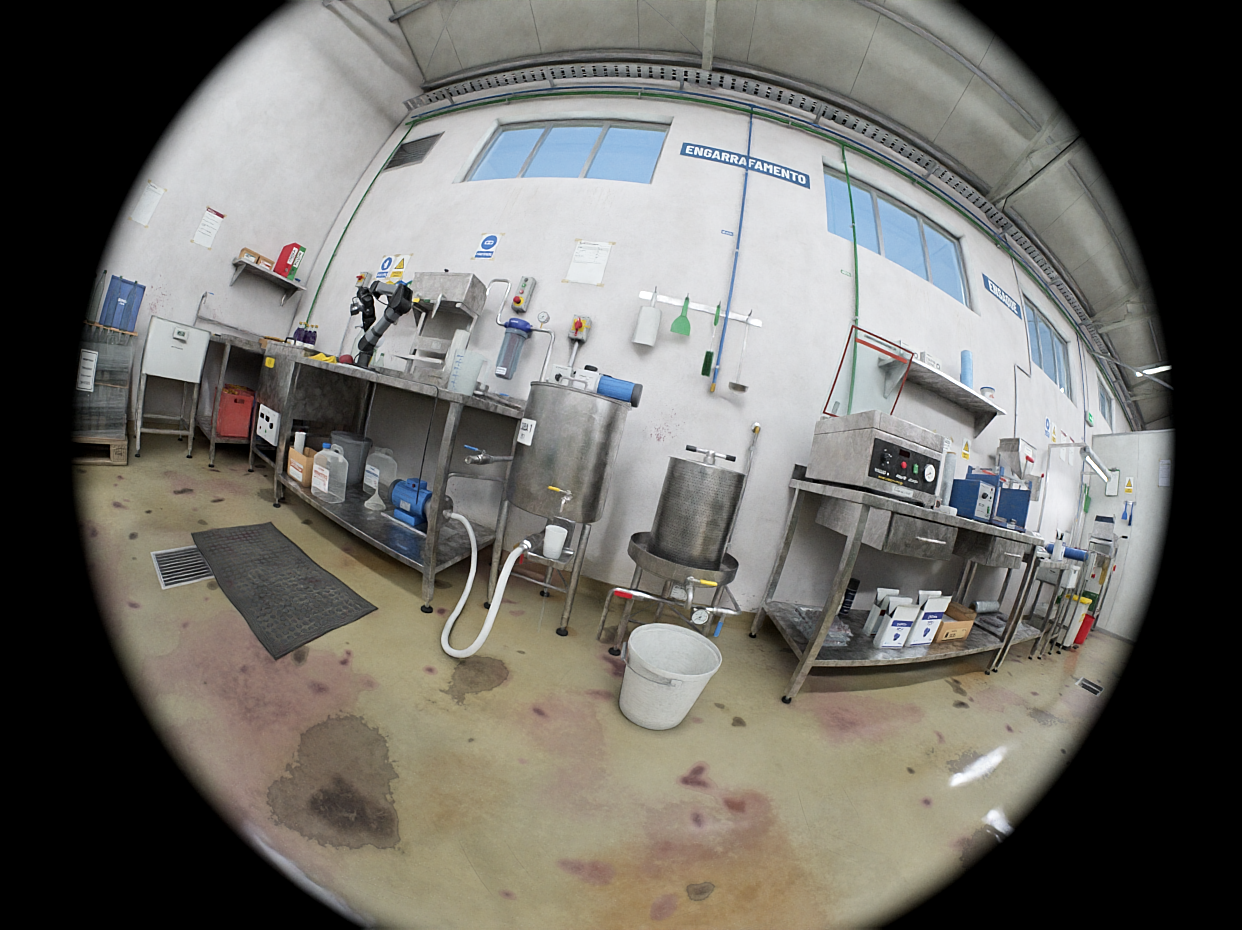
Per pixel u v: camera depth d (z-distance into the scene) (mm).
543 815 390
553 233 1793
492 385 1783
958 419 1508
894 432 958
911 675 1001
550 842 317
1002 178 1031
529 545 1086
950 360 1525
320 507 1120
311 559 969
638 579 1175
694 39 1460
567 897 179
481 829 303
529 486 1171
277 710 300
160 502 447
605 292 1746
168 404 828
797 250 1656
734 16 1090
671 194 1738
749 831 364
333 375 1554
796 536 1605
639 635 963
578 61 1890
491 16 1204
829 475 1222
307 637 590
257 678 332
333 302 1969
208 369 1207
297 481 1216
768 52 1377
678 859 298
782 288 1659
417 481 1407
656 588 1663
